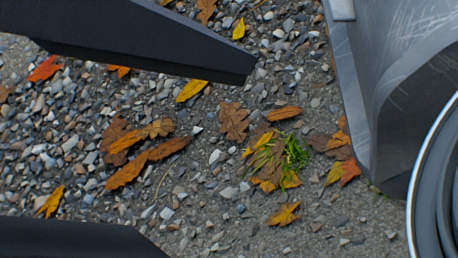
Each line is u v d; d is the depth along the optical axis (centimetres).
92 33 16.8
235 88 178.3
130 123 186.6
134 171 179.6
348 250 153.1
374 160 100.3
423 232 27.4
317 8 177.8
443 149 28.3
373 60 100.6
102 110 190.9
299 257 156.5
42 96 200.4
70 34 16.6
